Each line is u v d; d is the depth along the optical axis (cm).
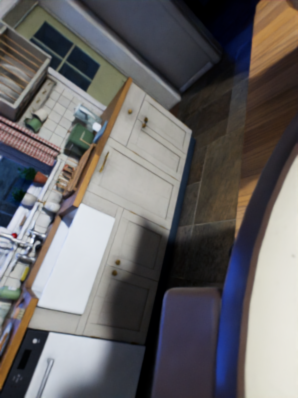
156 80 286.7
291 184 6.6
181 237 173.0
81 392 110.7
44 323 108.8
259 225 6.0
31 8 229.3
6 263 151.0
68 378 108.7
